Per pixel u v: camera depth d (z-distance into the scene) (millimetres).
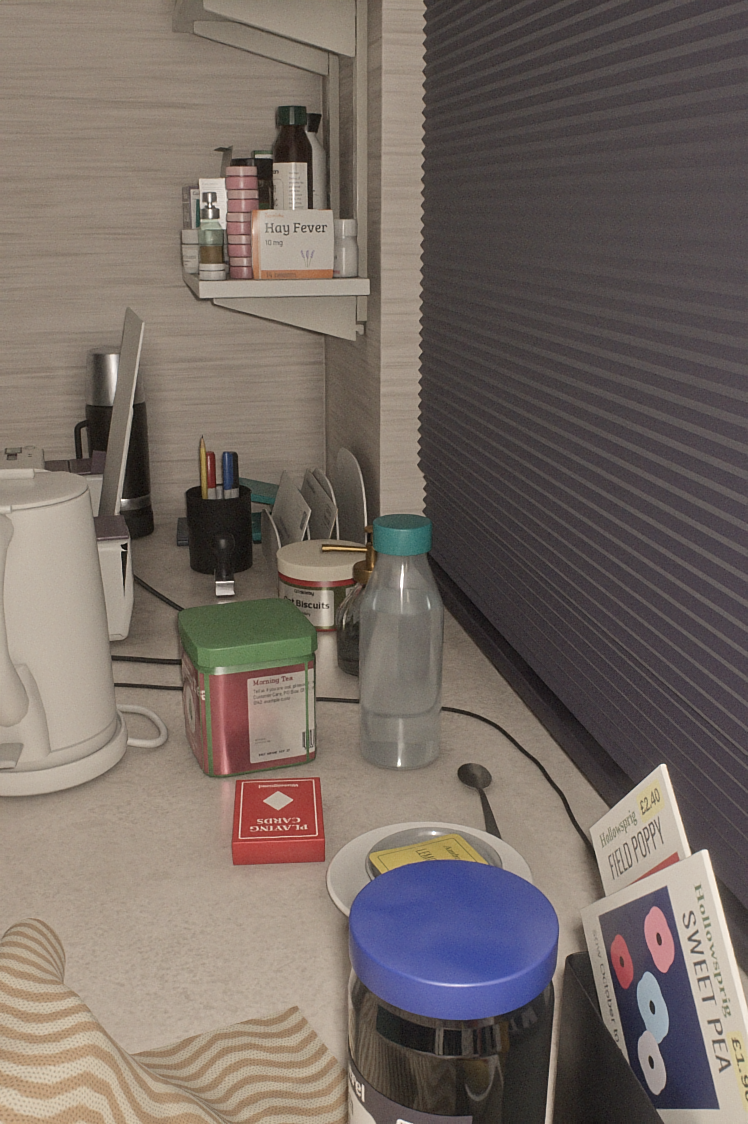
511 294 936
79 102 1463
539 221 854
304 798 842
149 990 661
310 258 1221
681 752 702
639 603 732
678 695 687
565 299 813
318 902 747
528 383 911
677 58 626
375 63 1203
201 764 918
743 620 599
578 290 798
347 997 656
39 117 1459
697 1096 385
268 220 1201
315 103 1525
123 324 1561
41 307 1532
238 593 1350
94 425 1519
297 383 1637
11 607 836
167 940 707
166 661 1137
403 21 1166
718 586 627
